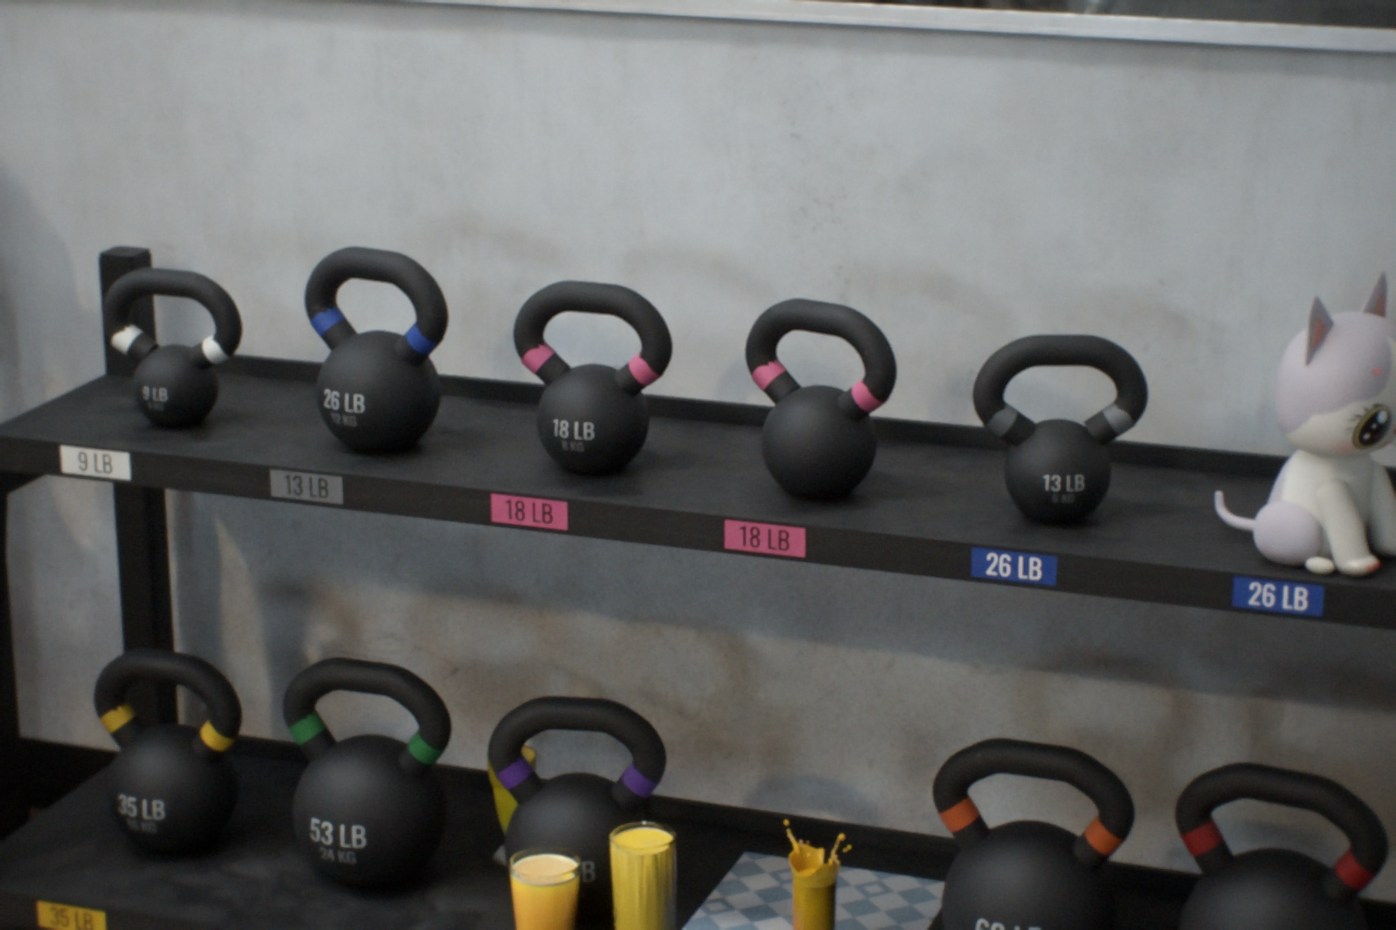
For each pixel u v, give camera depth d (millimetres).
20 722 3897
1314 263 3128
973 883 3026
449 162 3445
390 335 3217
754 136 3305
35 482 3778
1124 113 3152
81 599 3806
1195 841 2987
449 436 3288
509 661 3611
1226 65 3100
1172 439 3238
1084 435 2964
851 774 3493
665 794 3589
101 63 3568
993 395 2956
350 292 3540
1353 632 3229
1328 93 3072
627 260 3402
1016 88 3185
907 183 3258
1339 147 3084
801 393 3052
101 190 3619
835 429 3021
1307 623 3245
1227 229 3150
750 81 3288
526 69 3377
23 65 3607
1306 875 2944
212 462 3131
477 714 3649
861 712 3465
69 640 3831
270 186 3536
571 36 3346
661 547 3494
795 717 3497
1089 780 2997
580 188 3397
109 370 3559
